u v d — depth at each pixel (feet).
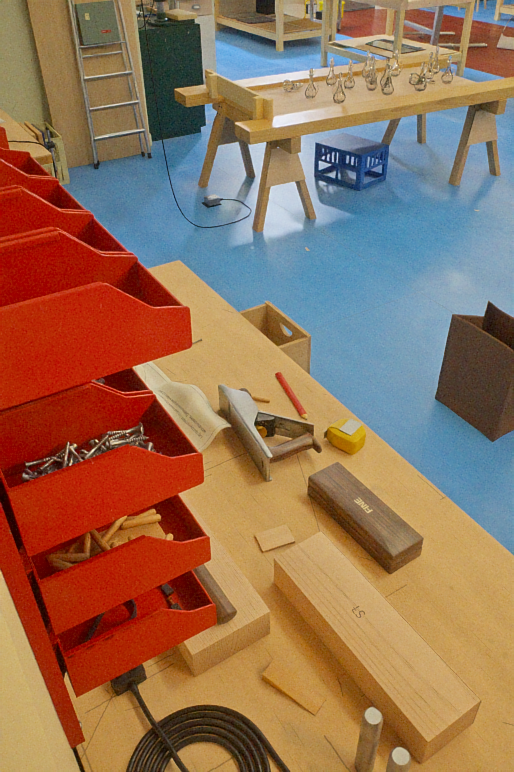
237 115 14.594
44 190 2.375
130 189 15.978
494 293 11.885
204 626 2.461
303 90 15.112
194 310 5.828
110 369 1.643
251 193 15.707
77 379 1.607
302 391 4.903
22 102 16.250
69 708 2.064
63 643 2.426
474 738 2.930
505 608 3.445
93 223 2.151
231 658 3.240
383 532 3.657
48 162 9.294
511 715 3.009
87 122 16.561
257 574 3.627
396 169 16.883
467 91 14.535
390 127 17.690
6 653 0.603
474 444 8.761
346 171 16.804
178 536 2.346
